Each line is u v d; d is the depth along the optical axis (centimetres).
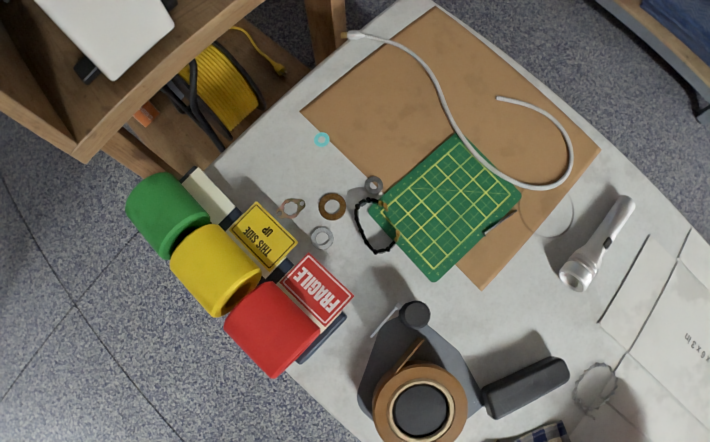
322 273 47.2
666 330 49.6
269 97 116.4
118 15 37.8
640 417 46.7
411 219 53.8
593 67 144.9
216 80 88.7
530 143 56.7
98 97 45.8
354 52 60.4
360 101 58.3
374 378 49.0
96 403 115.0
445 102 57.5
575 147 56.6
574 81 143.0
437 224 53.6
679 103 141.9
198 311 123.1
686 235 53.3
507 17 150.0
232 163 56.1
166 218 41.3
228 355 119.9
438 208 54.1
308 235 53.6
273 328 38.7
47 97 46.1
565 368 45.4
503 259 52.7
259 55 120.1
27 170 135.5
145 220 41.7
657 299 51.0
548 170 55.7
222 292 39.5
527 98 58.5
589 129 57.4
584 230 53.6
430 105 58.1
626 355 49.0
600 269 52.3
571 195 54.9
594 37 148.7
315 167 55.9
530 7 151.7
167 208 41.8
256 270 42.6
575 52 146.4
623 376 48.3
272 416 115.5
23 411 112.8
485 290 51.8
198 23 48.2
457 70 59.6
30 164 136.1
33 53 48.2
